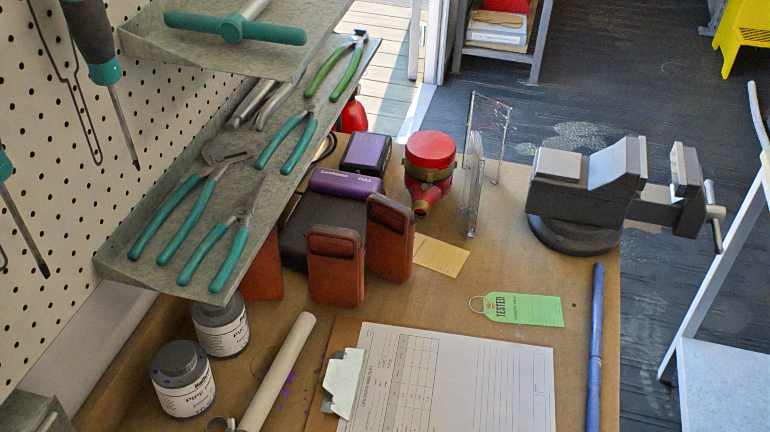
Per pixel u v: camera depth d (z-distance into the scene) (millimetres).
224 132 945
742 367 1750
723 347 1798
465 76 3309
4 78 548
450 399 882
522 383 904
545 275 1062
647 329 2128
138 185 774
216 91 923
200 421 854
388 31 3658
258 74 674
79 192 672
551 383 905
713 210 1054
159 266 746
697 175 999
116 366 831
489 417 863
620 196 1038
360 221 1074
